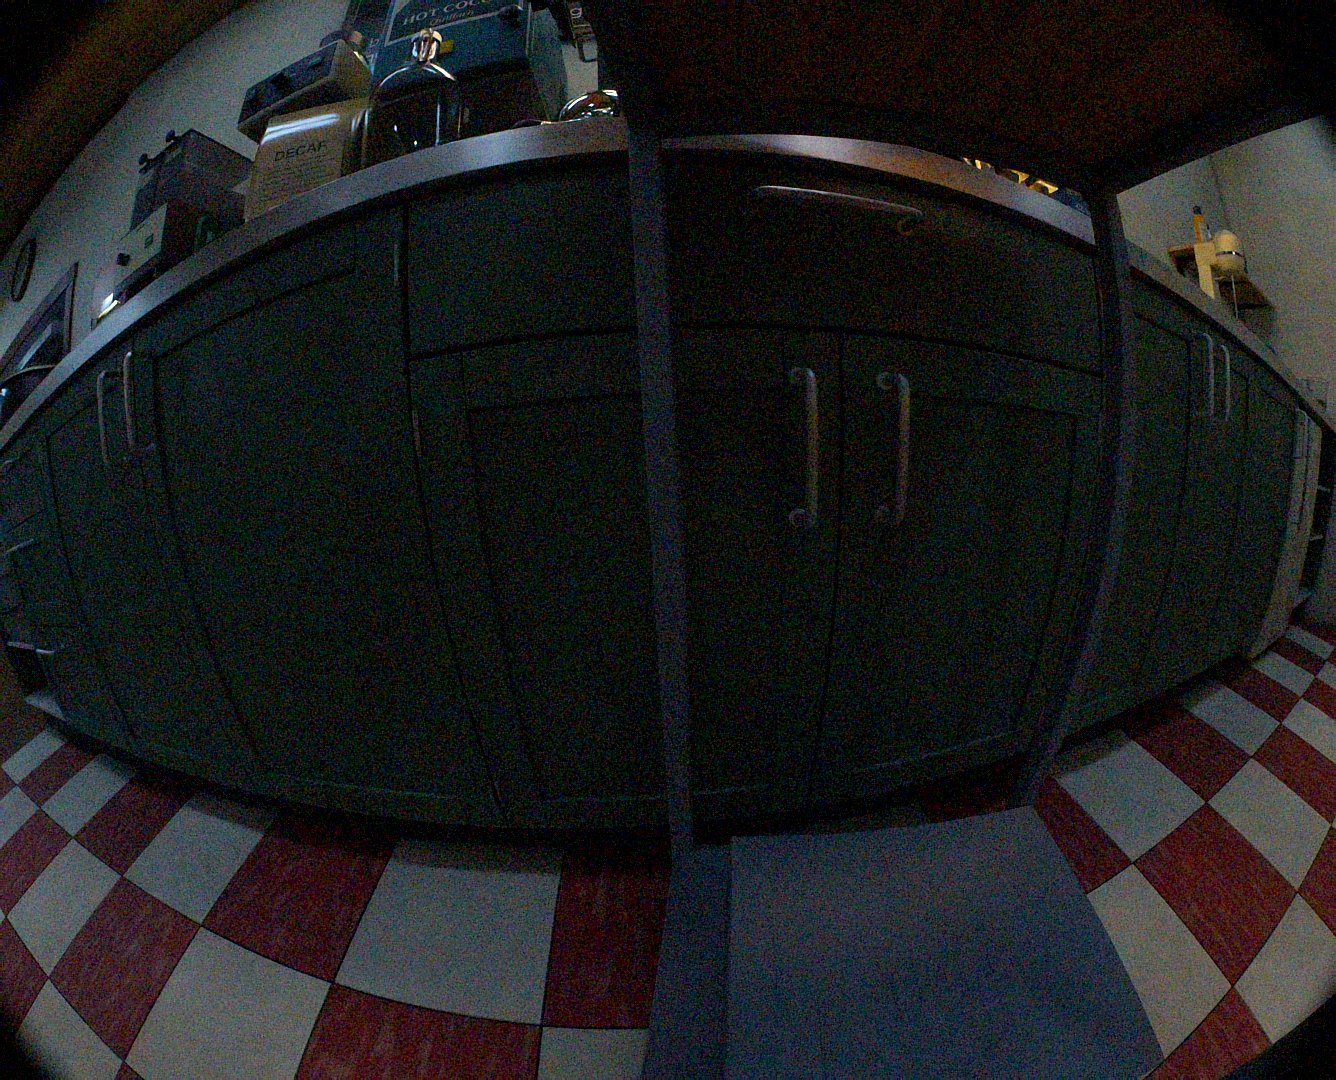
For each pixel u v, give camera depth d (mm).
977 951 216
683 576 368
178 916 323
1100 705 536
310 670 447
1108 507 296
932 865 307
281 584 412
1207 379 364
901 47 144
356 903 477
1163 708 664
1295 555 520
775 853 354
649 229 280
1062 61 93
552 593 431
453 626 429
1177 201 681
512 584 426
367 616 429
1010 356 367
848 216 324
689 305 349
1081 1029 116
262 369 338
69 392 280
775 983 234
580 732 483
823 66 182
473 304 337
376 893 503
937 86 173
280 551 400
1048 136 178
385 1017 318
